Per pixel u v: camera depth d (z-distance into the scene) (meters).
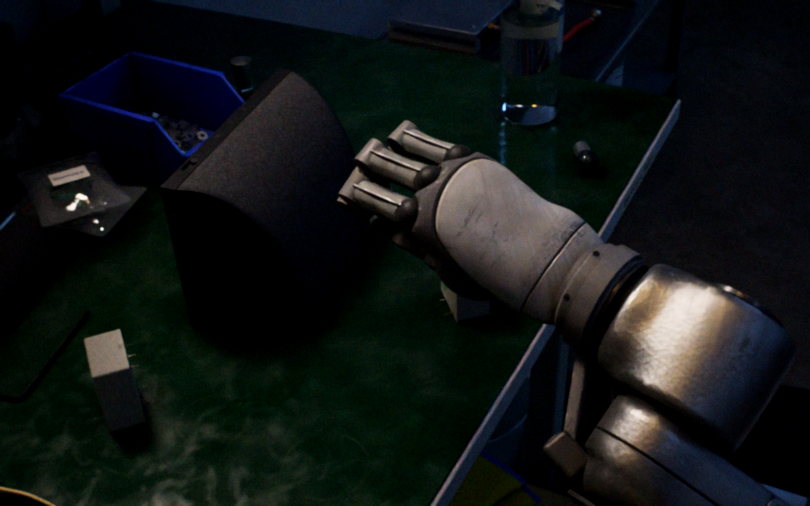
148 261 0.882
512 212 0.565
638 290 0.535
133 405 0.710
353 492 0.666
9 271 0.817
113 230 0.923
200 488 0.673
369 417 0.721
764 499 0.503
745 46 2.969
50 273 0.874
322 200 0.817
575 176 0.964
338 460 0.690
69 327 0.814
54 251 0.869
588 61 1.984
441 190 0.566
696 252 2.163
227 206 0.734
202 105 1.043
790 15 3.147
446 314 0.803
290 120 0.818
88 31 1.297
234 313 0.797
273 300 0.789
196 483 0.677
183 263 0.769
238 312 0.796
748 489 0.503
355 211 0.631
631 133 1.025
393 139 0.610
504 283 0.563
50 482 0.680
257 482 0.676
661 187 2.371
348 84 1.135
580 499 0.514
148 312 0.825
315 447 0.700
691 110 2.663
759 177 2.391
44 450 0.704
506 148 1.010
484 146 1.014
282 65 1.182
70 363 0.778
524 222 0.565
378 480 0.674
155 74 1.055
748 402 0.503
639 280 0.545
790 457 1.327
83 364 0.777
